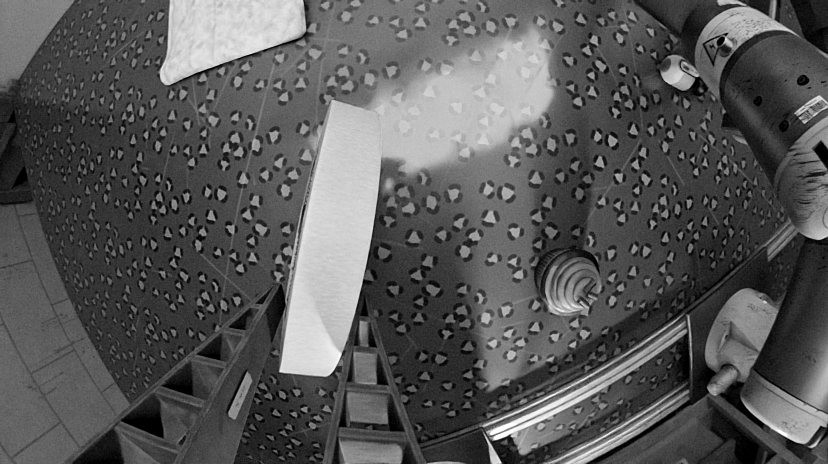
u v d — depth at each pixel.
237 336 0.084
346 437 0.060
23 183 0.612
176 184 0.289
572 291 0.235
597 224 0.282
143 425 0.054
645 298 0.293
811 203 0.059
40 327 0.610
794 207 0.068
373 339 0.093
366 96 0.271
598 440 0.317
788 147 0.067
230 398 0.069
